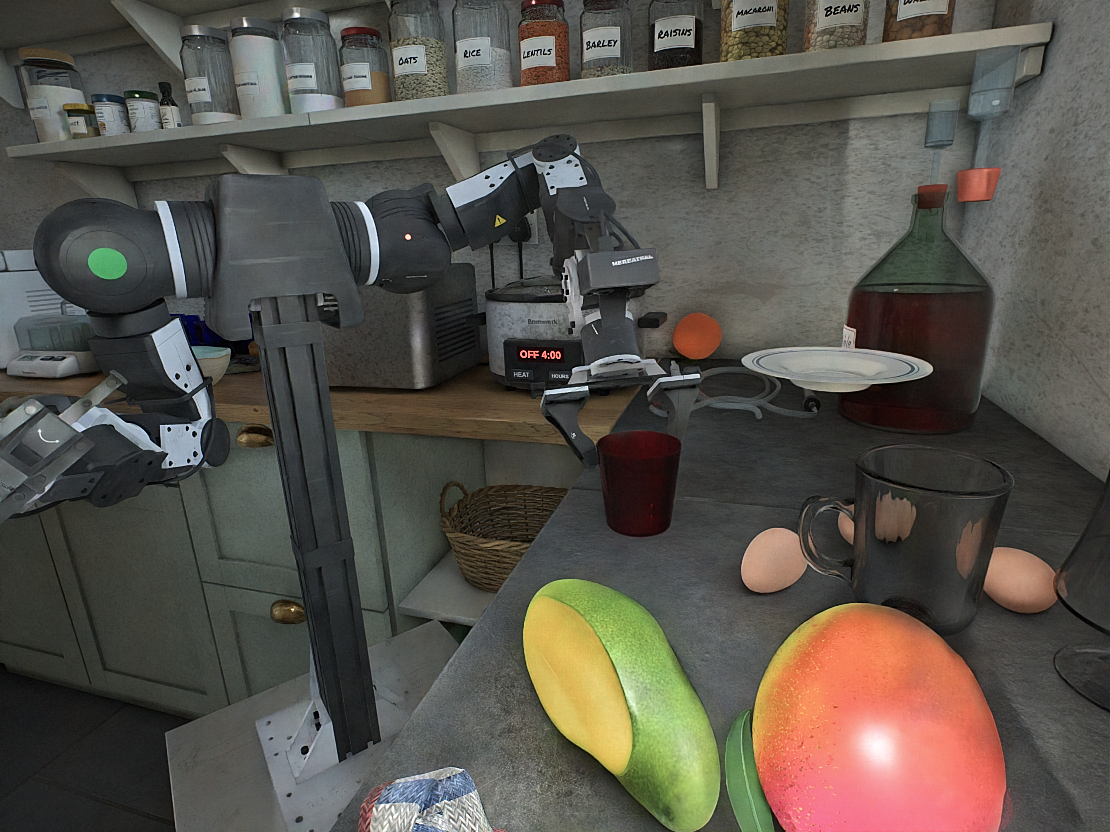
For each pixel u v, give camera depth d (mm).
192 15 1447
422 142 1363
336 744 820
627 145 1252
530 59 1048
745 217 1223
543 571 503
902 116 1097
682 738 271
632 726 280
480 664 396
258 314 670
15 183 1797
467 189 741
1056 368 750
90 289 551
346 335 1112
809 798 236
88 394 417
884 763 225
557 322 993
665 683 288
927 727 228
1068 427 715
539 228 1357
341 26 1364
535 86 1016
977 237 1035
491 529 1392
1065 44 773
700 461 731
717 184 1202
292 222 626
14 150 1405
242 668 1344
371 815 222
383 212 717
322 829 735
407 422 986
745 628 422
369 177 1447
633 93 1002
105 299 560
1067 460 692
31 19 1441
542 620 350
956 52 838
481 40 1061
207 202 617
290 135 1261
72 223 529
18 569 1510
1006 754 315
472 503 1356
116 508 1330
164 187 1638
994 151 982
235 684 1365
